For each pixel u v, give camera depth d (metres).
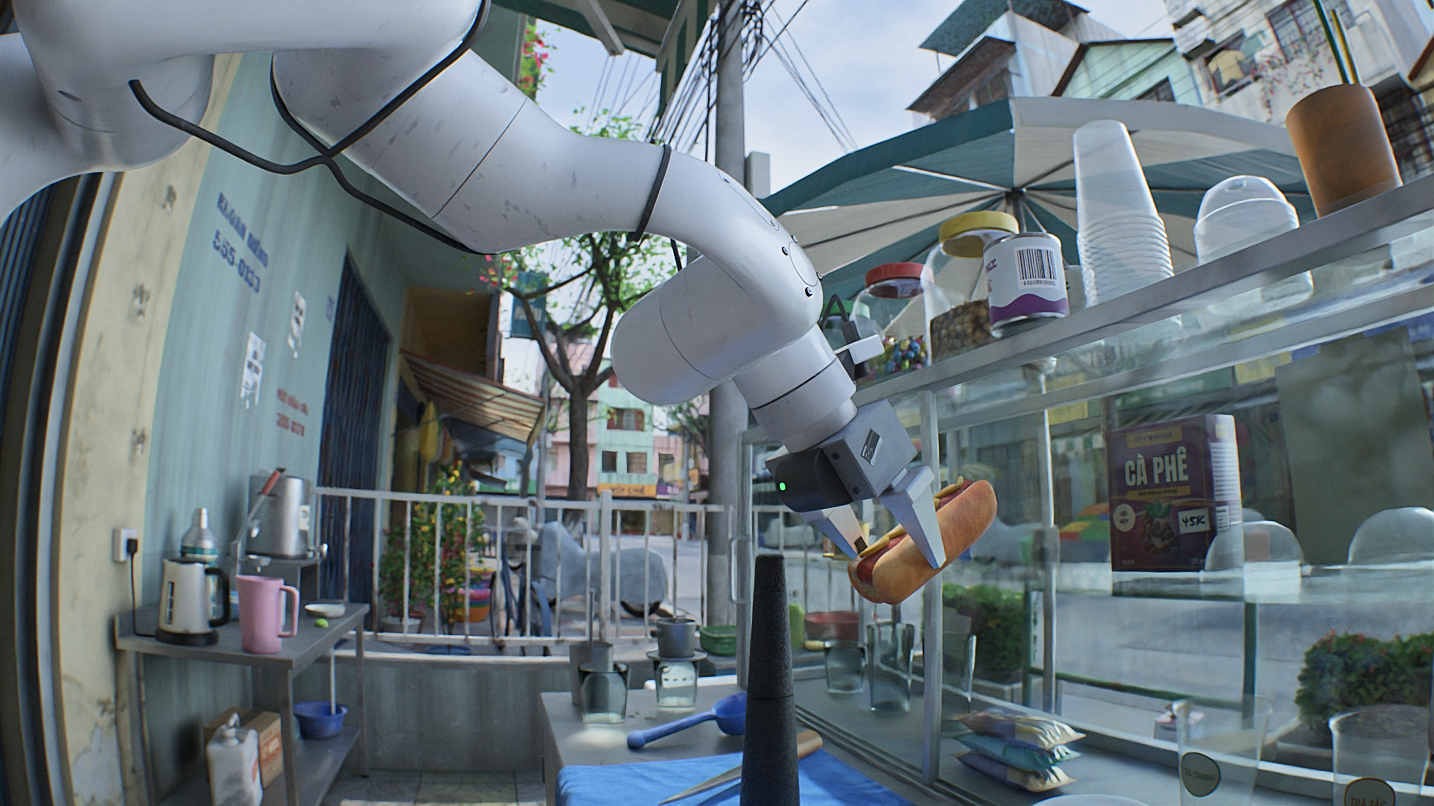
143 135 0.210
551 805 0.877
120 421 1.335
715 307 0.377
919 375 0.714
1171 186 1.840
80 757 0.976
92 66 0.150
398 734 2.416
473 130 0.296
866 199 1.982
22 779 0.857
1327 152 0.361
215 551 1.655
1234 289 0.384
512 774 2.499
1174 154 1.572
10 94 0.168
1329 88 0.354
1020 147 1.654
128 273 1.326
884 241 2.429
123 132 0.198
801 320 0.378
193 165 1.613
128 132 0.200
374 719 2.395
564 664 2.733
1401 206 0.257
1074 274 0.640
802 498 0.475
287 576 2.058
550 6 1.851
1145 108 1.208
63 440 1.085
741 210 0.353
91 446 1.192
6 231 0.975
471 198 0.309
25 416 1.051
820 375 0.467
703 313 0.382
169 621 1.297
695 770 0.704
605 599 2.892
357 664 2.325
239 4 0.173
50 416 1.045
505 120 0.305
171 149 0.241
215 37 0.173
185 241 1.642
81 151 0.206
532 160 0.315
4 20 0.811
